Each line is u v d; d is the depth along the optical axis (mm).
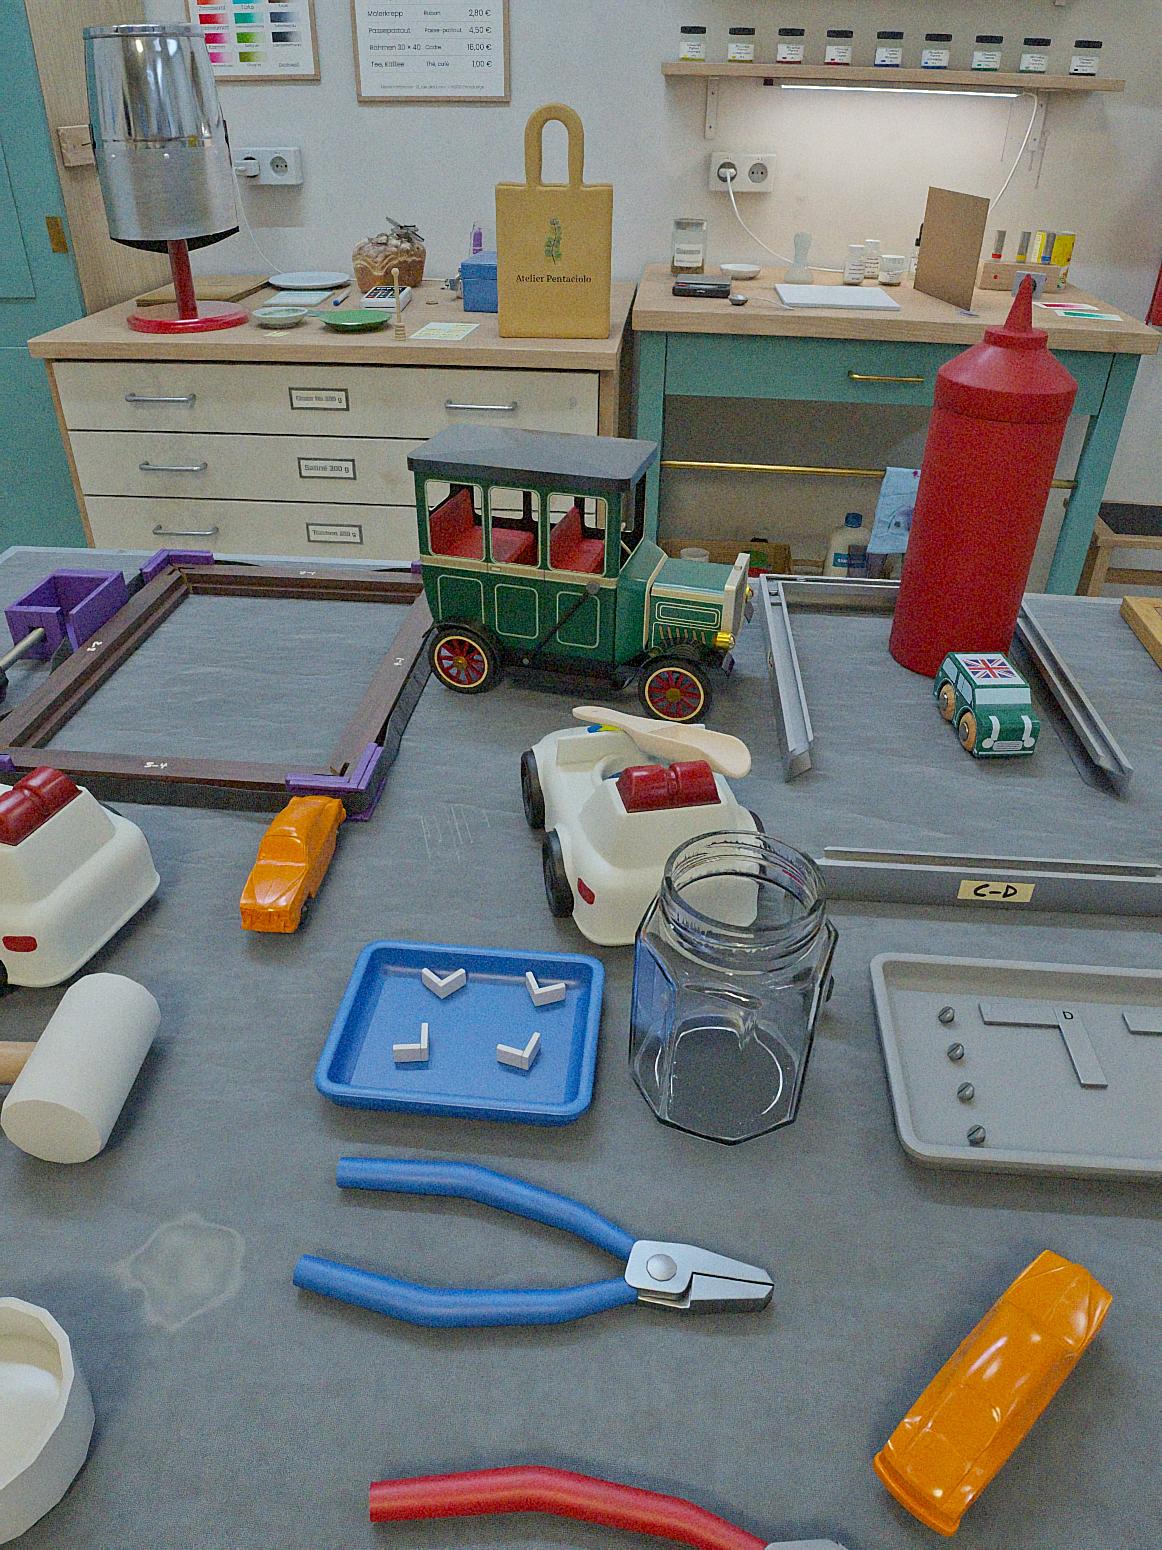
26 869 421
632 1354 321
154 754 601
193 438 1834
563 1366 317
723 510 2543
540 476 577
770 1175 375
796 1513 283
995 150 2065
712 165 2093
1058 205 2108
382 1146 383
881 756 607
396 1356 319
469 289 1927
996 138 2053
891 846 536
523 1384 313
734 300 1807
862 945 475
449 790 574
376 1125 391
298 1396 308
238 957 464
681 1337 325
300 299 2027
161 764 565
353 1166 363
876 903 499
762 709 650
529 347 1694
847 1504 285
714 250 2224
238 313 1847
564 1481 280
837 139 2085
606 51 2038
